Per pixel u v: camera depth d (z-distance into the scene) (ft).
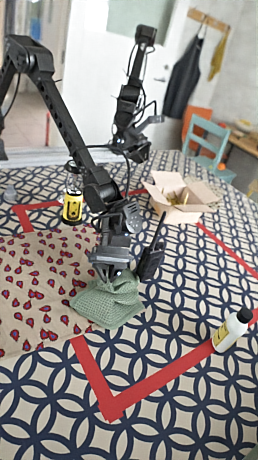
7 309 1.804
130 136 2.631
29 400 1.380
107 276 1.978
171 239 2.913
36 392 1.425
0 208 2.681
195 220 3.277
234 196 4.253
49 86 1.970
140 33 3.038
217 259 2.808
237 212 3.813
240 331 1.710
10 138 9.583
